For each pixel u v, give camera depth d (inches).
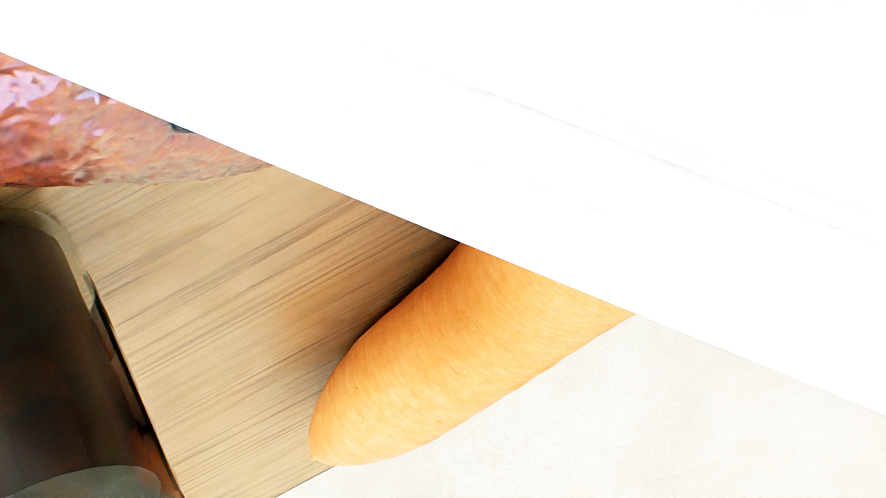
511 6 5.67
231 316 17.58
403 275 18.32
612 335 23.80
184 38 6.67
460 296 17.41
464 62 5.90
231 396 18.91
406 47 5.94
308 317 18.22
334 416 18.68
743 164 6.23
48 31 6.66
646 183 6.95
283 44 6.70
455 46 5.83
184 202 15.68
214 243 16.40
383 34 5.85
